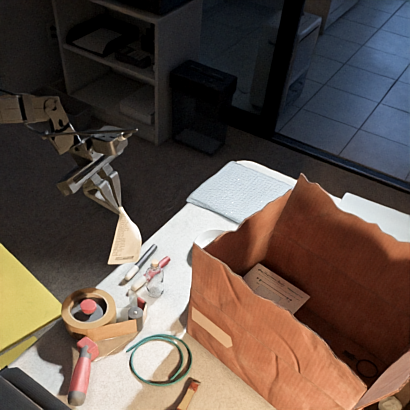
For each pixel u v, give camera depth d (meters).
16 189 2.351
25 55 2.597
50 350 0.931
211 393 0.898
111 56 2.501
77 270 2.048
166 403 0.878
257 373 0.840
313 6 3.675
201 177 2.528
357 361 0.959
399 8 4.250
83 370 0.862
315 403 0.768
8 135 2.628
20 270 1.103
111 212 2.300
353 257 0.876
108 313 0.934
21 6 2.439
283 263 1.021
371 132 2.929
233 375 0.926
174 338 0.968
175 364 0.932
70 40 2.561
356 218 0.835
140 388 0.893
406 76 3.432
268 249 1.025
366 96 3.209
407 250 0.797
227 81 2.380
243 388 0.910
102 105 2.731
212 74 2.413
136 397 0.881
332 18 3.821
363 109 3.098
